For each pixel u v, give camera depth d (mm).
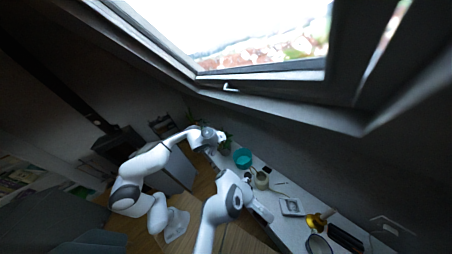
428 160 212
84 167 1852
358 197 474
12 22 1070
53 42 1275
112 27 590
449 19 99
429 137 155
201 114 1882
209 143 592
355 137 278
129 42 651
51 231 956
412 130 159
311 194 718
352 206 522
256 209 410
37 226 894
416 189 318
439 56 112
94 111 1538
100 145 1526
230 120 1088
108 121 1844
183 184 1387
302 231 565
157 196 670
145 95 2046
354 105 271
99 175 2027
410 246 411
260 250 646
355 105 269
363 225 530
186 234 786
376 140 240
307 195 690
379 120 193
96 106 1692
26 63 1077
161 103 2269
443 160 189
